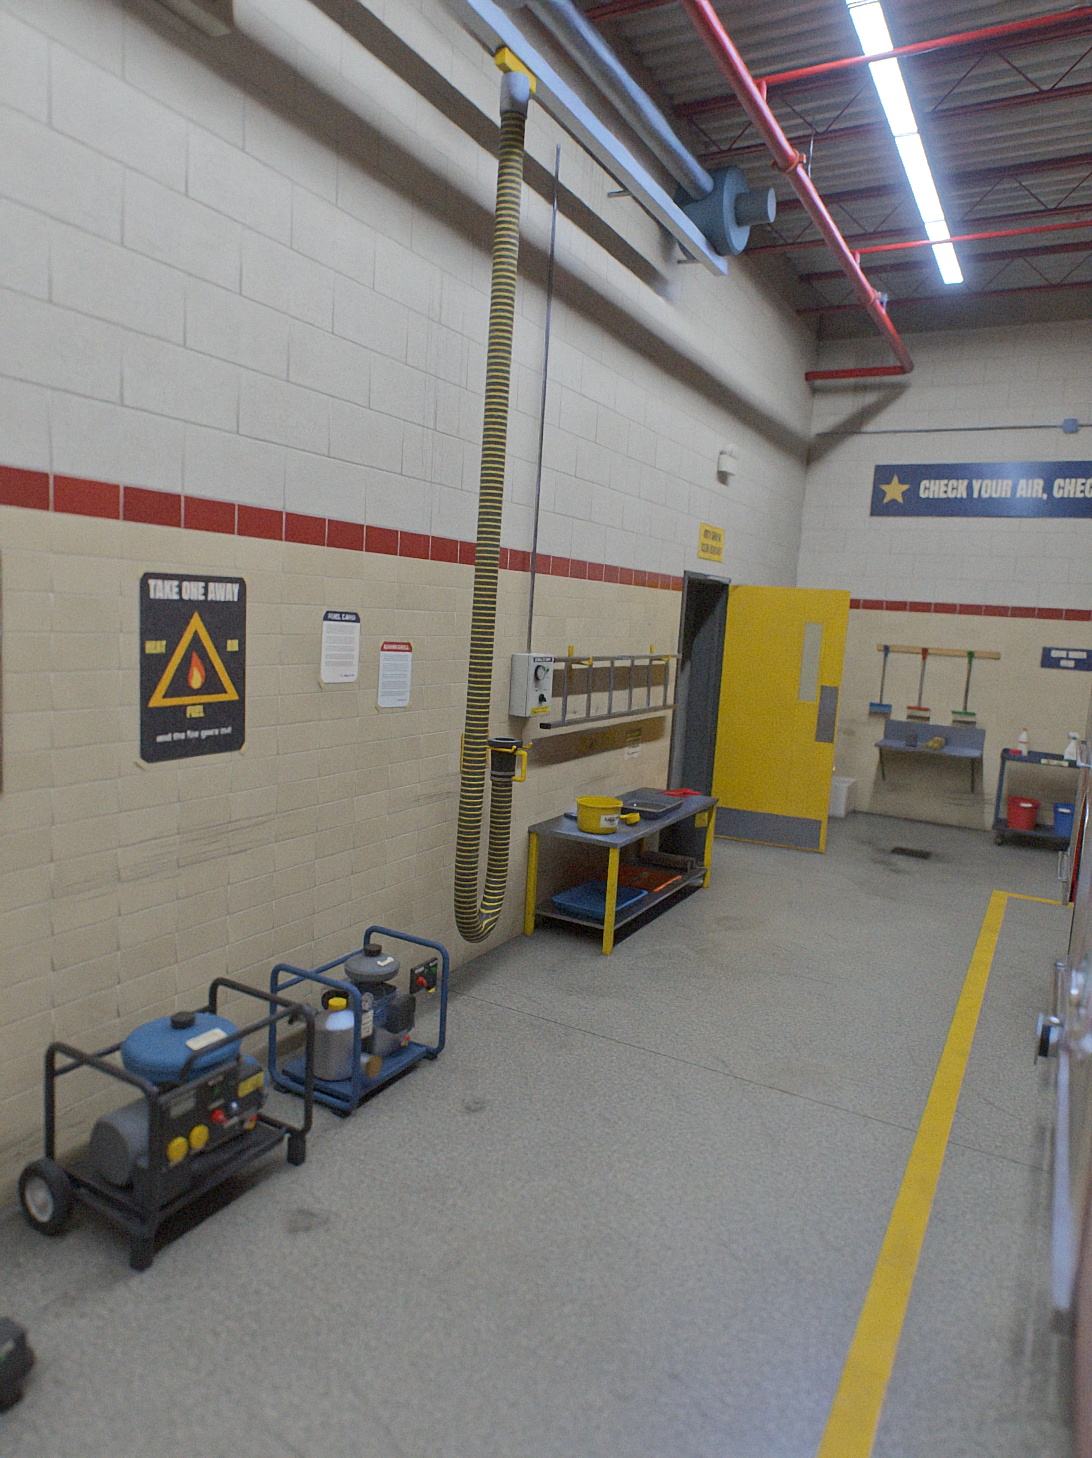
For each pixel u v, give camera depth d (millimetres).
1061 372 8262
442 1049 3731
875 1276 2658
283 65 3121
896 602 9077
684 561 6791
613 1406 2168
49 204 2497
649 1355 2324
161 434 2875
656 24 4976
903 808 9194
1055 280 8222
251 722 3328
